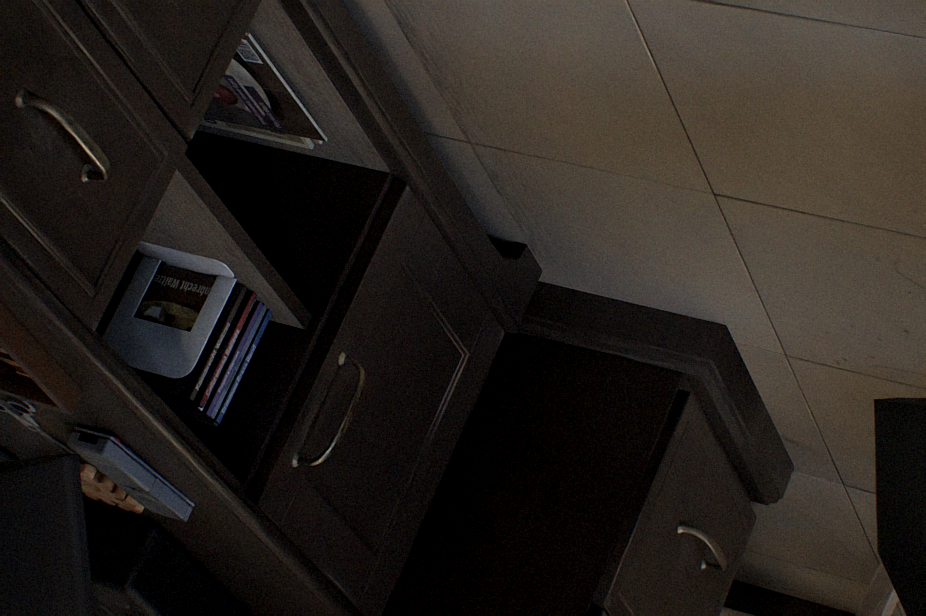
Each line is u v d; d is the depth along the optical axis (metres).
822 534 3.598
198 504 2.572
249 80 2.625
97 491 2.660
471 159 2.884
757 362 3.097
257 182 2.812
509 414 3.083
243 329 2.642
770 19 2.310
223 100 2.704
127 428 2.404
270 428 2.646
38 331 2.217
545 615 2.935
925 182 2.479
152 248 2.645
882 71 2.313
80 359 2.248
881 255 2.672
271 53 2.595
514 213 2.978
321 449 2.727
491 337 3.036
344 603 2.823
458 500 3.048
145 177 2.300
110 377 2.286
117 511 2.760
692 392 3.073
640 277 3.000
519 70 2.621
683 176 2.693
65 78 2.158
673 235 2.848
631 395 3.040
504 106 2.717
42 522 0.144
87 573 0.153
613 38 2.471
